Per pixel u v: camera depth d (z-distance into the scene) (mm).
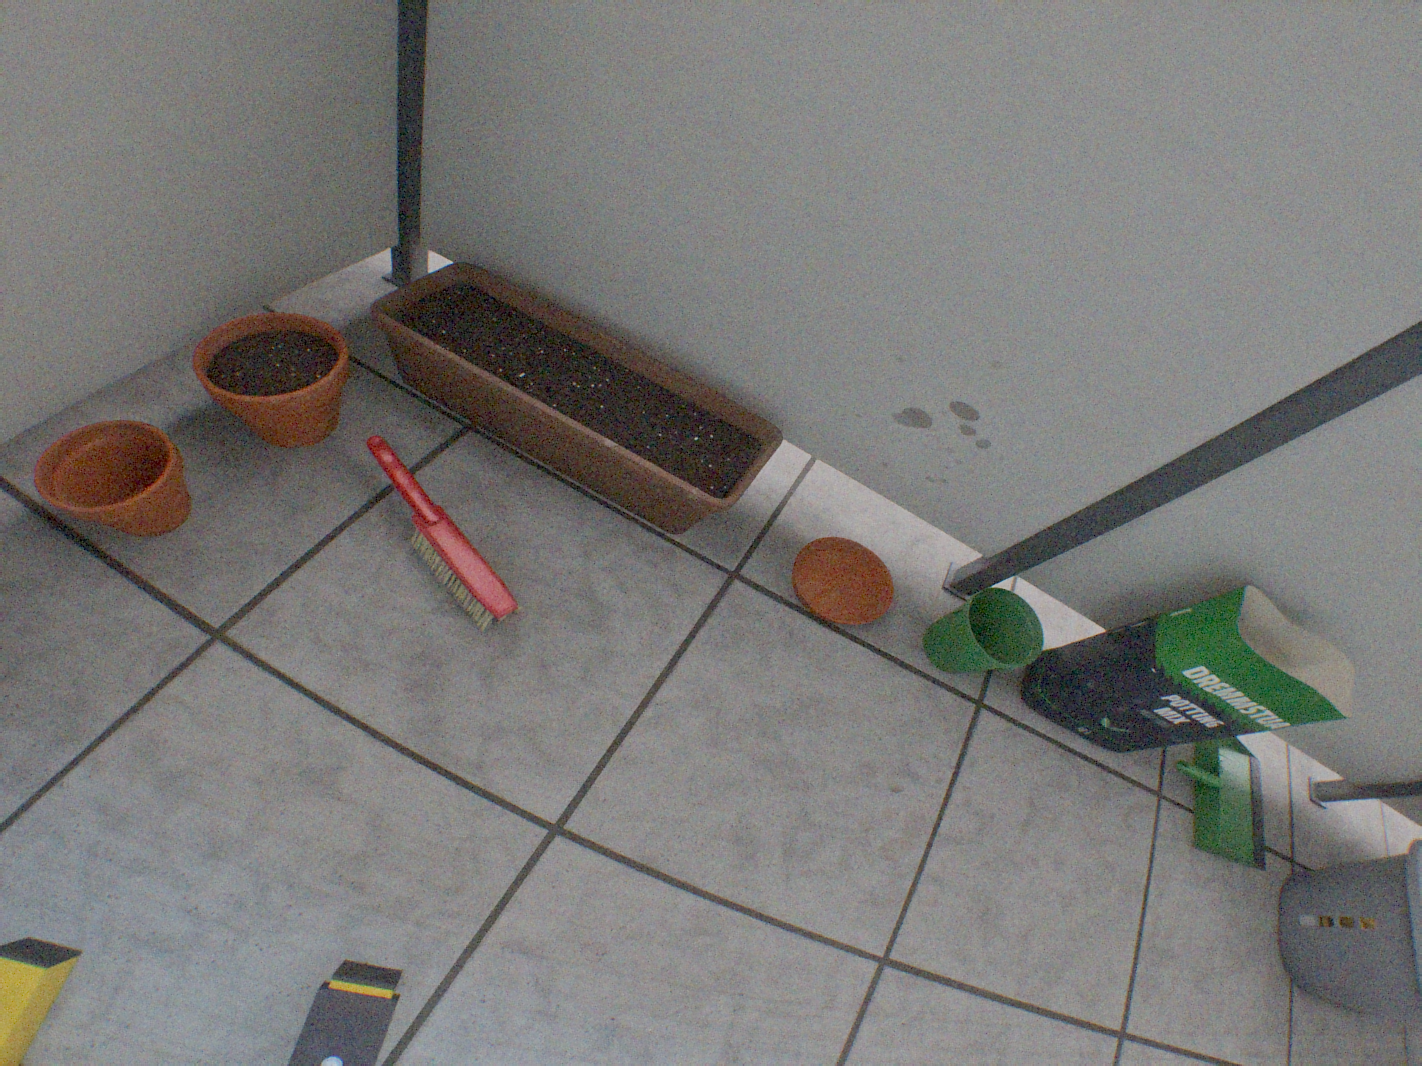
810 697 729
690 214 598
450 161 645
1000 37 368
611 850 554
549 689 623
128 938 362
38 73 296
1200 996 667
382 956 428
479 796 538
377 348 768
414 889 469
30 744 403
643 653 686
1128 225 440
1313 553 600
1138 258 458
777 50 433
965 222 498
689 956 516
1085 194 436
